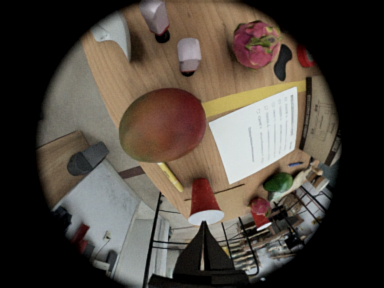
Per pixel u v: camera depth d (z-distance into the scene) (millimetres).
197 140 123
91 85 709
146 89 158
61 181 550
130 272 887
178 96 100
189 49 76
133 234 1639
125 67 134
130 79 146
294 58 117
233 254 4090
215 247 67
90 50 102
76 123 875
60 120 814
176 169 244
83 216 568
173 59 136
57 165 552
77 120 859
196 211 165
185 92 110
